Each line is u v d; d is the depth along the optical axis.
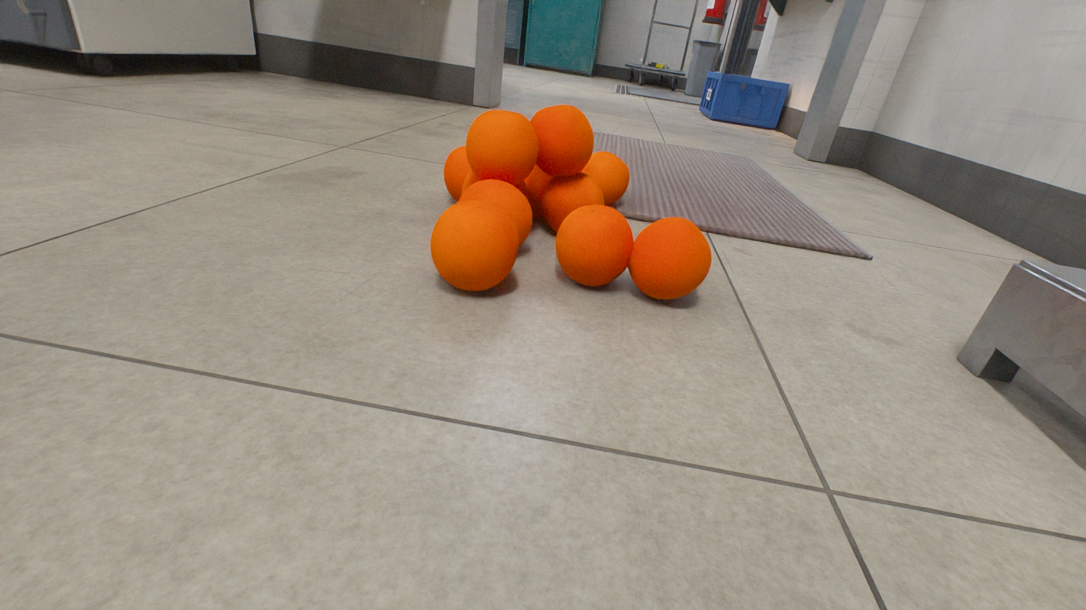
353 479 0.239
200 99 1.025
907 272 0.655
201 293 0.368
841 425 0.334
